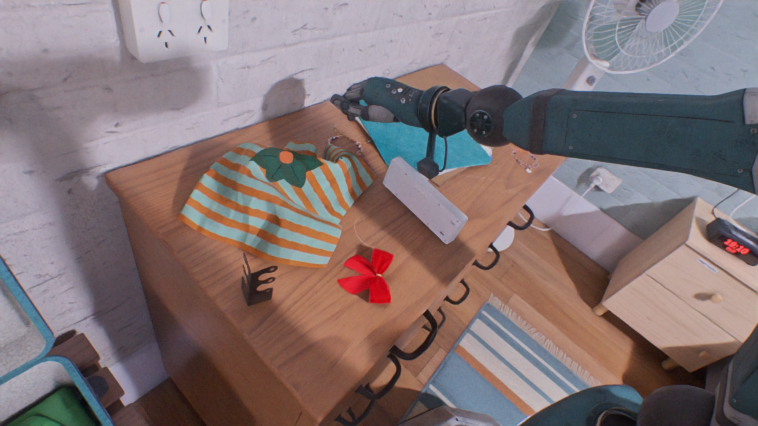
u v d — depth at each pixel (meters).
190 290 0.535
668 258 1.444
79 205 0.549
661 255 1.490
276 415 0.528
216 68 0.574
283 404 0.485
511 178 0.817
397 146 0.750
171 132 0.586
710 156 0.328
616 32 1.157
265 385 0.500
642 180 1.735
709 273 1.379
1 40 0.372
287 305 0.478
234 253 0.505
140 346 0.910
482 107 0.454
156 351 0.959
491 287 1.697
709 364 1.600
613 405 0.590
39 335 0.508
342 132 0.751
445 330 1.482
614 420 0.575
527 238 1.994
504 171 0.827
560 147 0.414
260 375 0.495
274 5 0.578
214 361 0.627
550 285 1.813
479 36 1.227
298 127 0.721
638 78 1.586
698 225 1.454
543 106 0.408
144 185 0.535
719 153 0.323
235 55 0.586
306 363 0.438
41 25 0.387
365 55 0.833
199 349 0.660
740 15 1.330
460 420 1.006
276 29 0.610
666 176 1.669
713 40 1.399
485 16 1.164
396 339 0.492
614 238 1.913
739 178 0.321
